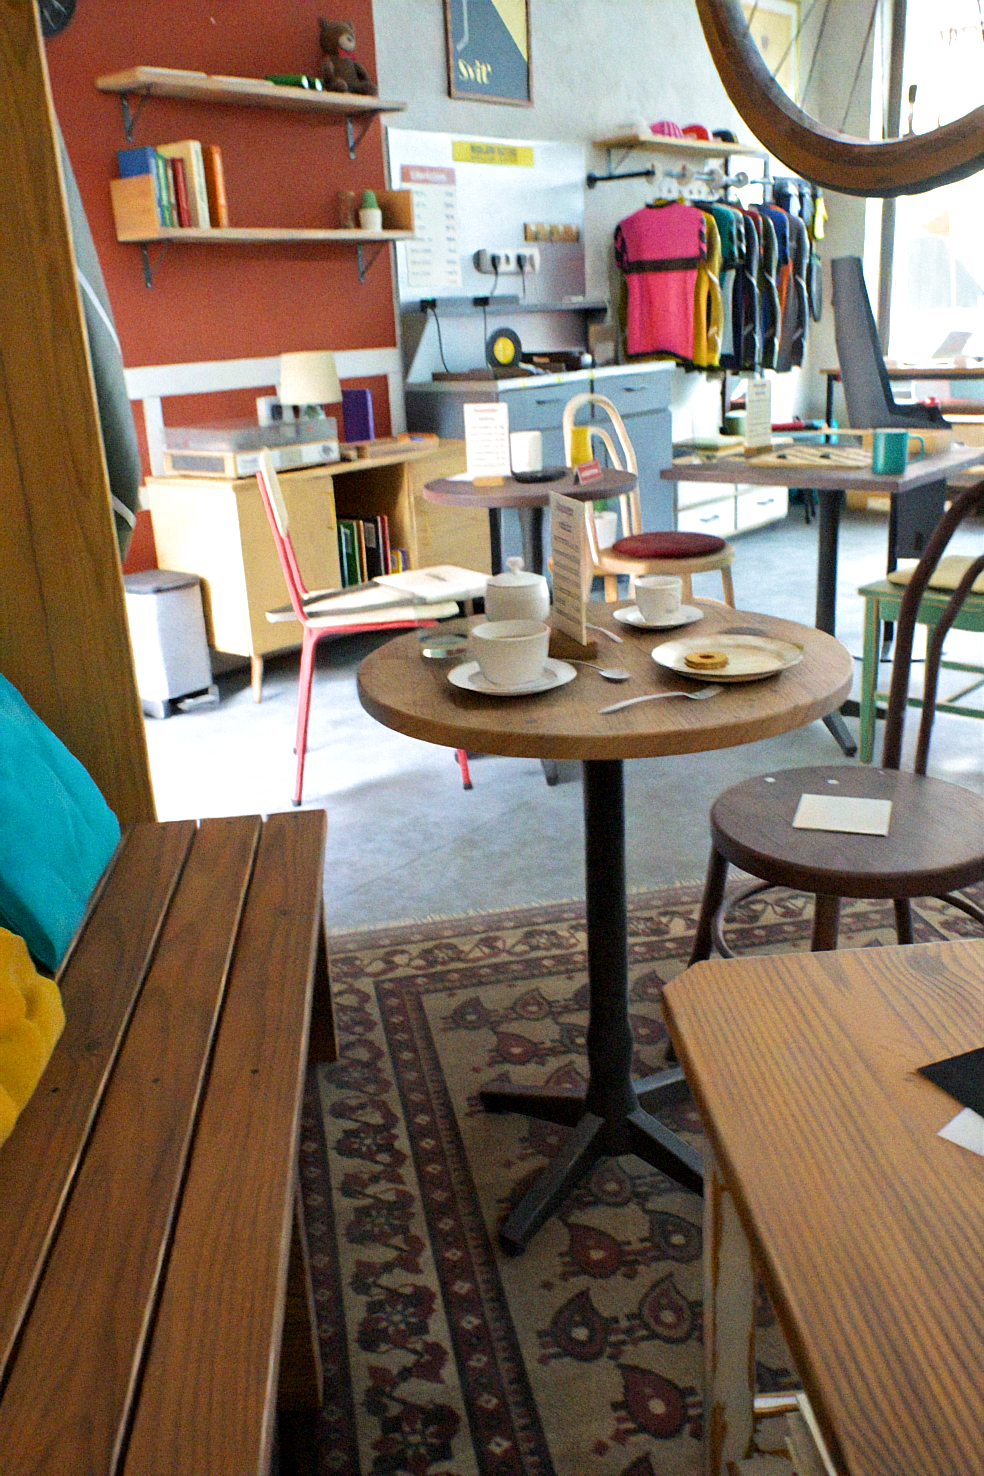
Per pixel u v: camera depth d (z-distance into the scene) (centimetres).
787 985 92.0
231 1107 123.8
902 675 191.9
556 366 490.4
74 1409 90.3
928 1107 77.6
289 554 331.7
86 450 177.8
